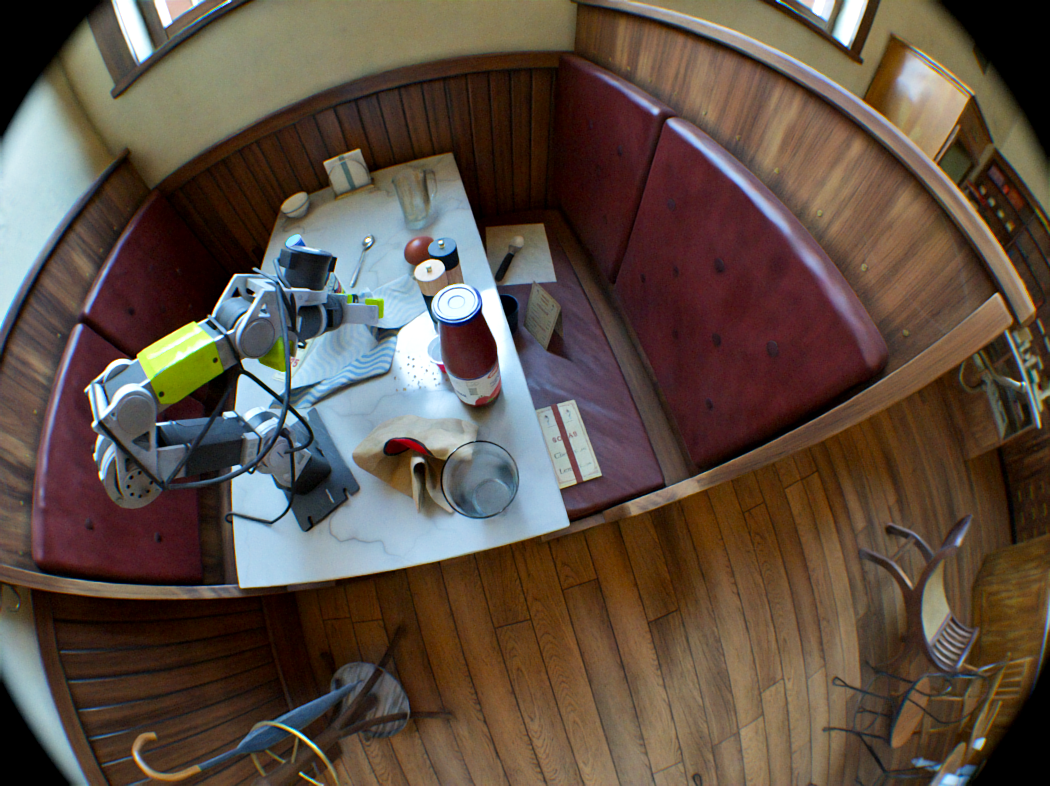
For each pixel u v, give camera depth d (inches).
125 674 9.25
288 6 11.37
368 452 17.28
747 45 8.29
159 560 17.18
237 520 18.12
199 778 8.78
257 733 14.01
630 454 31.11
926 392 54.54
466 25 20.17
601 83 20.35
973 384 40.07
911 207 5.91
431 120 30.05
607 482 30.14
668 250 22.11
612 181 25.95
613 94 19.74
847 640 34.93
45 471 7.17
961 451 46.39
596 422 32.35
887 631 33.45
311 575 17.11
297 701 29.74
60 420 9.33
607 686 37.13
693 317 21.81
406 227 28.27
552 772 31.46
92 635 7.89
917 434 49.79
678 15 10.45
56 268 8.18
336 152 29.54
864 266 9.53
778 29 17.59
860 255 9.58
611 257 31.50
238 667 23.98
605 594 42.47
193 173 21.53
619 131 21.57
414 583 43.08
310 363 21.85
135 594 12.43
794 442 14.07
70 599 7.19
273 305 11.08
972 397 40.88
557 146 34.15
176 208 24.09
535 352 35.32
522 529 18.48
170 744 8.88
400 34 19.29
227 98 16.96
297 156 27.73
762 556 43.19
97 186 10.26
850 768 20.41
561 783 30.51
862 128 6.24
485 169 38.54
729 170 13.76
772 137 11.35
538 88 29.01
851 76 20.05
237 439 12.16
